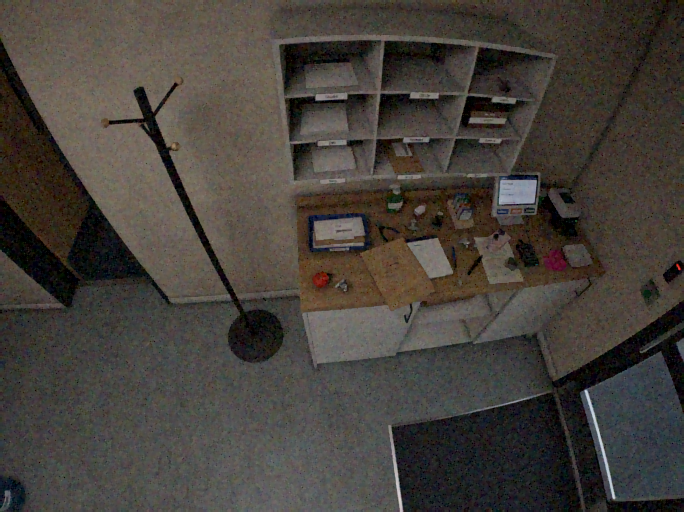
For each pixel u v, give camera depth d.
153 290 2.354
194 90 1.065
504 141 1.124
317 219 1.539
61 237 2.148
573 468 1.554
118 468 1.588
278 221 1.705
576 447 1.585
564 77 1.092
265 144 1.310
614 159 1.294
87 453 1.614
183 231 1.684
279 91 0.828
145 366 2.004
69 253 2.241
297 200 1.553
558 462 1.589
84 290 2.341
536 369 1.971
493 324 1.752
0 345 1.991
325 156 1.165
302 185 1.520
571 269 1.377
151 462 1.638
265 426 1.817
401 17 0.828
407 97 1.141
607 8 0.815
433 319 1.688
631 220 1.236
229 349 2.101
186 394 1.911
